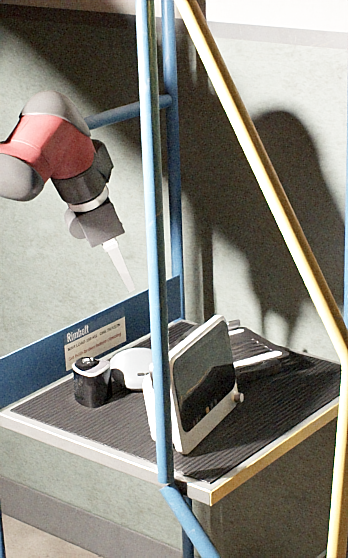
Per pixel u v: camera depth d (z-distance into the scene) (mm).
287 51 2176
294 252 1502
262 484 2535
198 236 2440
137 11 1545
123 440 1910
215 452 1864
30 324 2849
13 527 3072
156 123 1594
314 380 2089
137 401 2038
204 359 1897
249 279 2391
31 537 3026
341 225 2216
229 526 2634
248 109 2269
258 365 2100
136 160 2484
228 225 2383
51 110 1818
